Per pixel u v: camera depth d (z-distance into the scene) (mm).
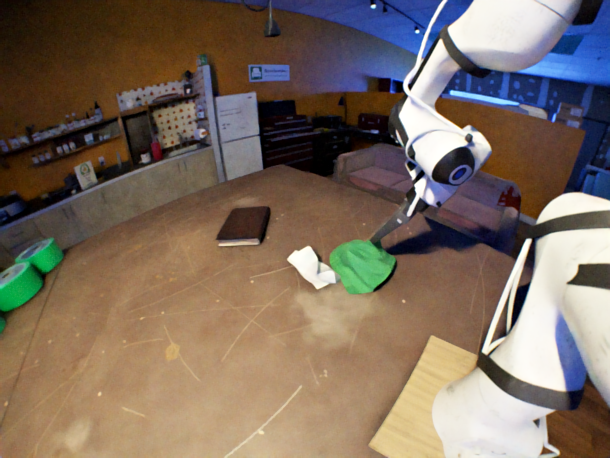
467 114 2661
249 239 763
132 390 320
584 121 3403
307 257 647
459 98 2776
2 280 397
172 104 2274
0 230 1019
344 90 4098
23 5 738
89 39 1243
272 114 3335
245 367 408
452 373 356
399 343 450
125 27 1418
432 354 399
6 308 395
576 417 652
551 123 1801
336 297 572
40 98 1168
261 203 1045
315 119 3693
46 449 179
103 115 1728
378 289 589
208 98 2117
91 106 1583
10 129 1067
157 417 288
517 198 1660
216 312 526
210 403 333
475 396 216
